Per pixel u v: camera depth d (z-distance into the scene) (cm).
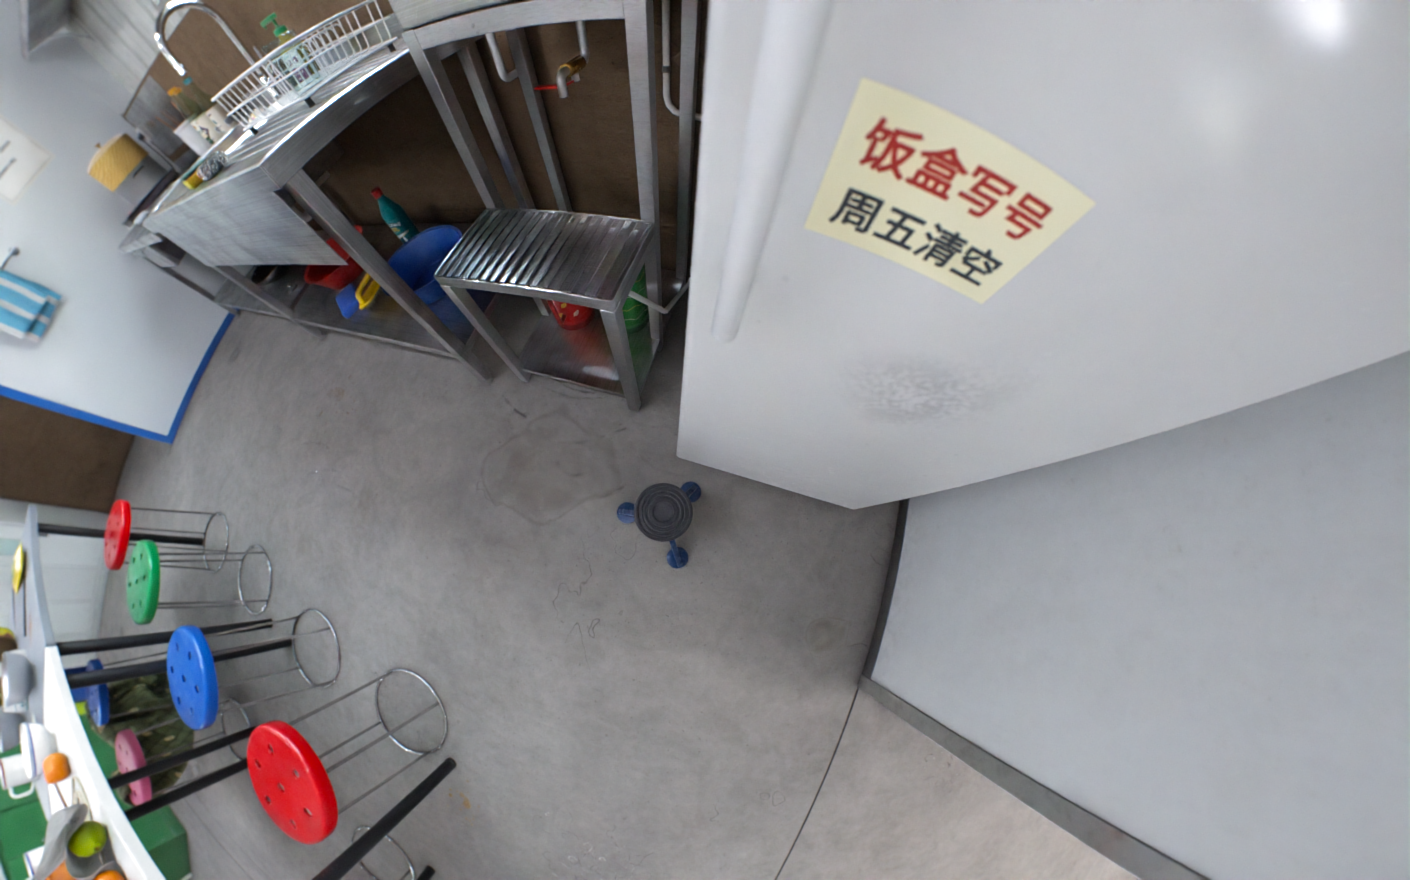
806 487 80.0
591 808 68.7
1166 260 7.3
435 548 88.8
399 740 71.5
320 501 92.0
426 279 91.5
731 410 51.6
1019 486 48.8
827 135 12.6
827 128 12.2
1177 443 19.9
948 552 64.8
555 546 89.6
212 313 108.1
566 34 40.0
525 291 53.7
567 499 93.0
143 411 79.7
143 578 38.9
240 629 56.2
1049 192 9.2
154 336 77.7
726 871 61.8
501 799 68.2
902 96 9.2
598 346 97.9
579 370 95.8
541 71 48.1
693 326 34.2
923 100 8.9
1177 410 13.1
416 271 90.8
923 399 31.1
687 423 63.4
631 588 86.7
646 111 35.5
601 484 94.1
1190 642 13.2
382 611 83.0
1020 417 25.9
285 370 108.3
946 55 6.7
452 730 73.9
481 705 76.7
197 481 93.5
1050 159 7.9
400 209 82.3
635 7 21.8
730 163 16.1
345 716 72.0
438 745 71.8
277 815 27.8
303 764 32.6
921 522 78.7
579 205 87.9
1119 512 27.3
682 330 107.0
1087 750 19.4
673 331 106.9
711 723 76.5
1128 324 11.6
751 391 43.8
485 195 56.2
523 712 76.7
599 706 77.9
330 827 30.1
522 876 59.8
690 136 56.7
